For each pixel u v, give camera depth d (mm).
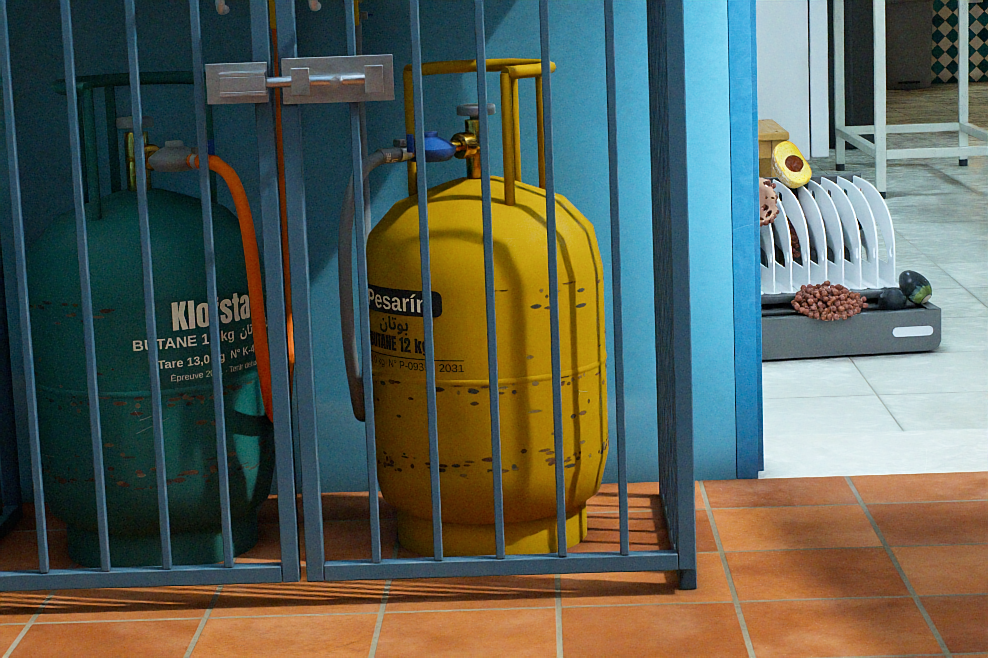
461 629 2389
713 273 2939
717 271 2939
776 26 5958
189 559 2664
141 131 2398
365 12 2836
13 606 2538
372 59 2373
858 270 3873
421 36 2891
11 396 2906
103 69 2908
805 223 3870
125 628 2440
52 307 2602
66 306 2588
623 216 2928
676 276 2412
